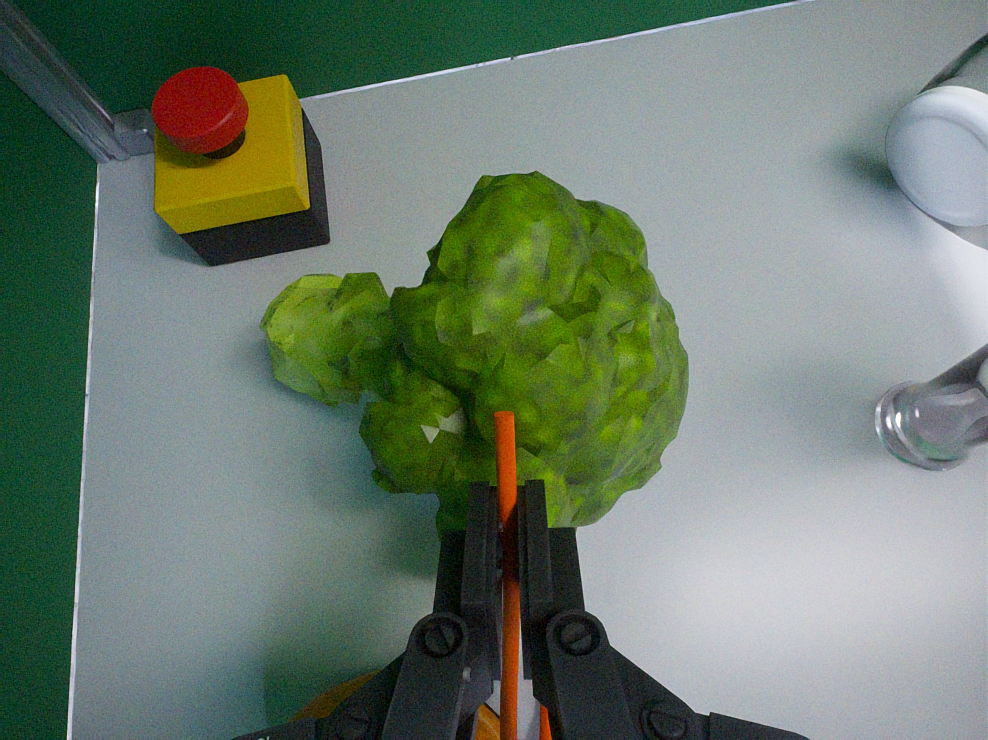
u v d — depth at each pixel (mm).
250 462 302
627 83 360
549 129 353
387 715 111
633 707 115
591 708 110
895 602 260
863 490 276
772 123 343
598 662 118
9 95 306
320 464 299
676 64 361
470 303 164
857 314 303
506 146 352
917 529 269
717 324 307
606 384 174
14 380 275
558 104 359
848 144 335
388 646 270
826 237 318
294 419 308
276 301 271
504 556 164
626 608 268
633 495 283
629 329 188
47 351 299
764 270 314
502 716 175
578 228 180
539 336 168
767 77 353
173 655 276
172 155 299
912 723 246
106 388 321
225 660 273
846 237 317
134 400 318
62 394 303
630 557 274
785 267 314
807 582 265
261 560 286
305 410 309
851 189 326
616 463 189
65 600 281
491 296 166
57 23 306
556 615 127
